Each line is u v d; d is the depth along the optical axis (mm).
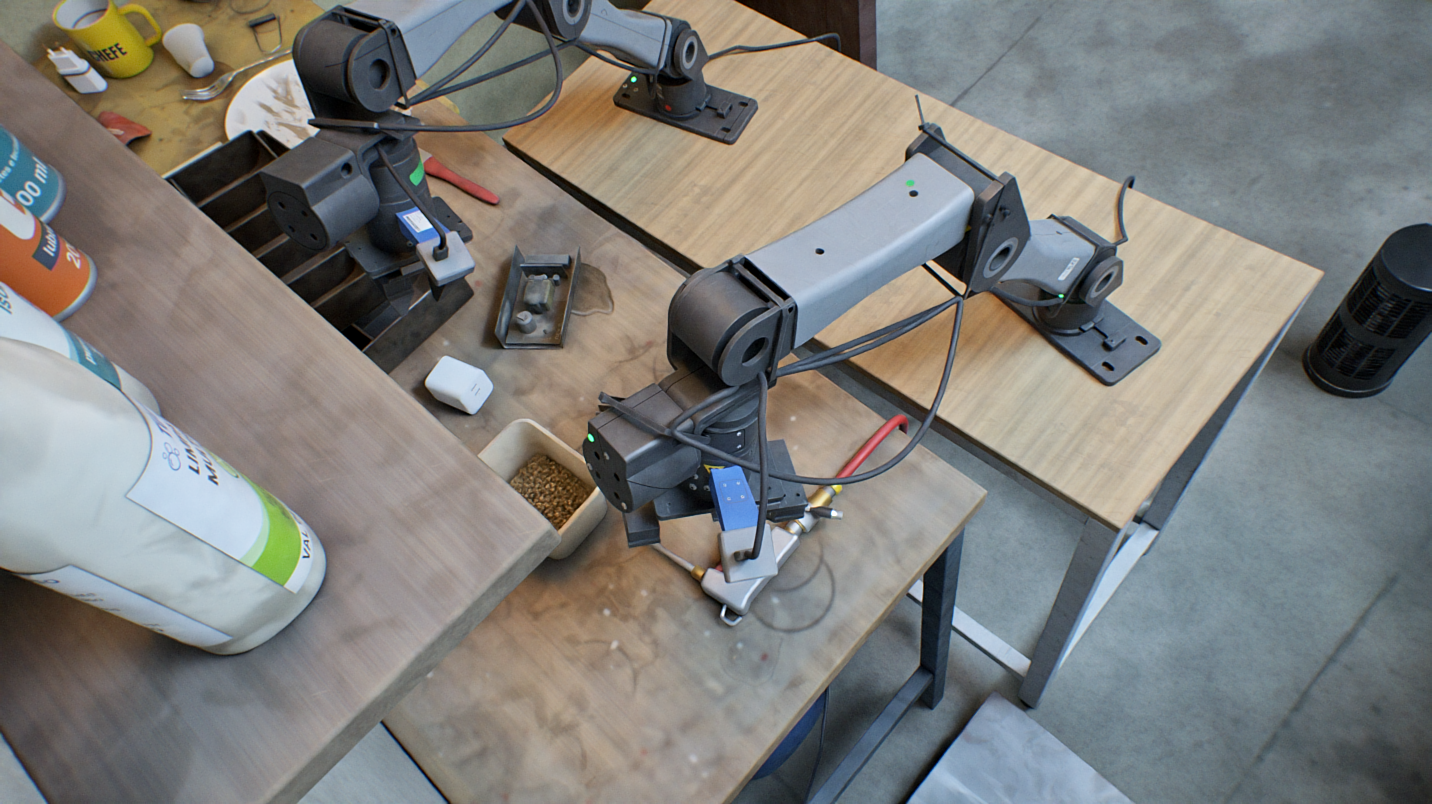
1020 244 809
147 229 564
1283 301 1105
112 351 526
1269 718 1665
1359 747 1633
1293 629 1722
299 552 427
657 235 1274
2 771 419
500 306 1205
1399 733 1636
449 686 991
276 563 413
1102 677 1723
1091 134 2269
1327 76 2246
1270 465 1857
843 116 1323
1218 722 1670
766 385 670
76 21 1640
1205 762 1646
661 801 912
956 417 1093
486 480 461
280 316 523
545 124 1393
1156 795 1633
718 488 733
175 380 513
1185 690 1698
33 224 519
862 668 1782
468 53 2301
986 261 787
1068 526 1852
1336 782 1614
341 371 502
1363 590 1738
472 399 1118
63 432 321
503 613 1018
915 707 1739
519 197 1283
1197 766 1645
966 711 1725
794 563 998
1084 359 1093
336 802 695
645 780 922
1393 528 1780
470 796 940
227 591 399
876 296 1182
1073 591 1210
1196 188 2161
